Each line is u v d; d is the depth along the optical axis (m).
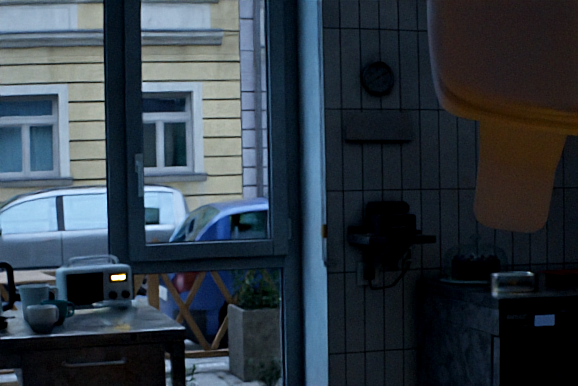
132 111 4.300
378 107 4.258
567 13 0.187
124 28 4.260
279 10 4.408
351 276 4.306
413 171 4.325
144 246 4.374
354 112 4.232
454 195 4.382
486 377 3.830
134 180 4.334
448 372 4.131
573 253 4.554
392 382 4.401
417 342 4.410
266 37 4.434
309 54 4.323
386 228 4.125
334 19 4.172
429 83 4.302
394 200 4.318
